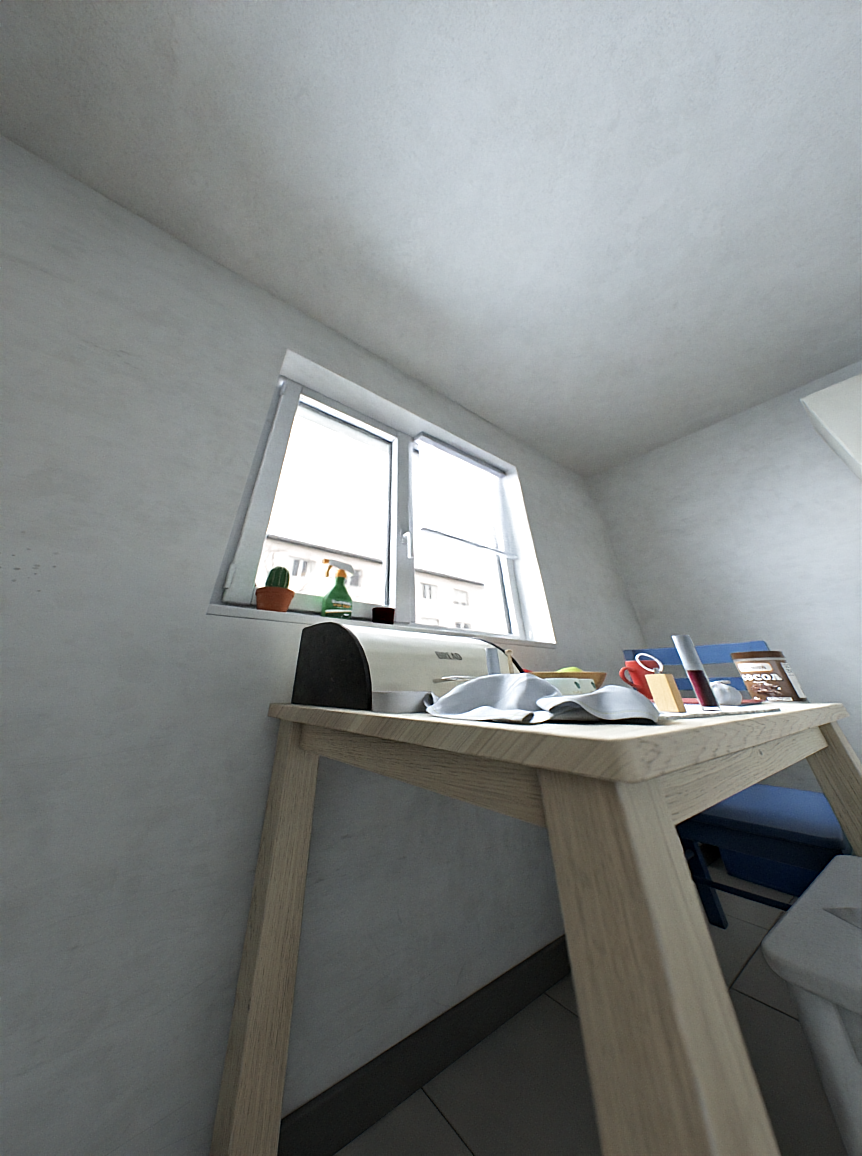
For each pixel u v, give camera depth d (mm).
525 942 793
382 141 930
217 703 655
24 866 458
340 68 820
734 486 1765
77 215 949
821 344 1480
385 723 394
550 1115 541
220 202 1047
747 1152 164
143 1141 423
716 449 1880
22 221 850
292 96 859
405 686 536
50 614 577
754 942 908
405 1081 569
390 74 828
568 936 221
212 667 676
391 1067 567
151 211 1067
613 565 2046
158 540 718
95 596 620
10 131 914
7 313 740
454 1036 632
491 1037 662
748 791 921
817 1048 326
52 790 499
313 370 1292
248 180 1002
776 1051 636
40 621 567
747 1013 711
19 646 541
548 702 327
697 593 1743
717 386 1688
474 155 954
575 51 798
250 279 1245
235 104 871
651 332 1431
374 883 675
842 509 1451
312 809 588
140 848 523
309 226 1102
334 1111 511
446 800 832
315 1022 549
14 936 433
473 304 1326
